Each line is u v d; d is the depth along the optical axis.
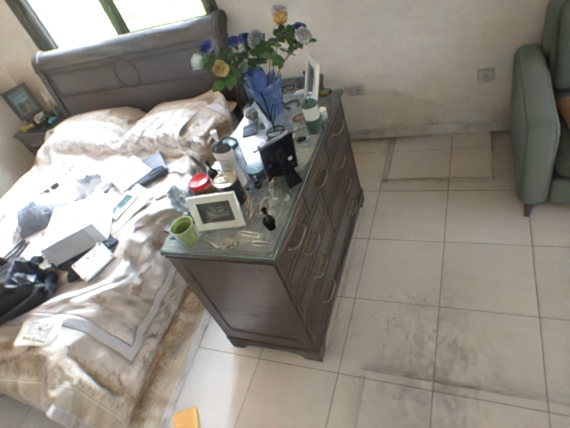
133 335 2.018
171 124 2.688
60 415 1.627
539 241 2.030
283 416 1.801
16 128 3.842
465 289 1.967
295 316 1.680
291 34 1.762
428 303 1.973
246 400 1.902
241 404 1.896
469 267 2.044
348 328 2.008
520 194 2.003
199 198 1.535
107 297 1.939
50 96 3.810
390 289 2.090
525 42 2.273
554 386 1.575
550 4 2.010
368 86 2.753
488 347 1.749
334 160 2.053
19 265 2.050
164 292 2.229
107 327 1.915
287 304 1.628
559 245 1.983
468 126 2.728
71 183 2.870
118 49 2.972
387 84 2.701
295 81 2.799
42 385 1.727
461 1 2.225
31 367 1.780
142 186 2.534
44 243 2.175
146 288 2.118
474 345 1.772
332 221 2.041
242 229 1.568
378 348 1.889
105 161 2.939
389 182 2.649
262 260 1.430
